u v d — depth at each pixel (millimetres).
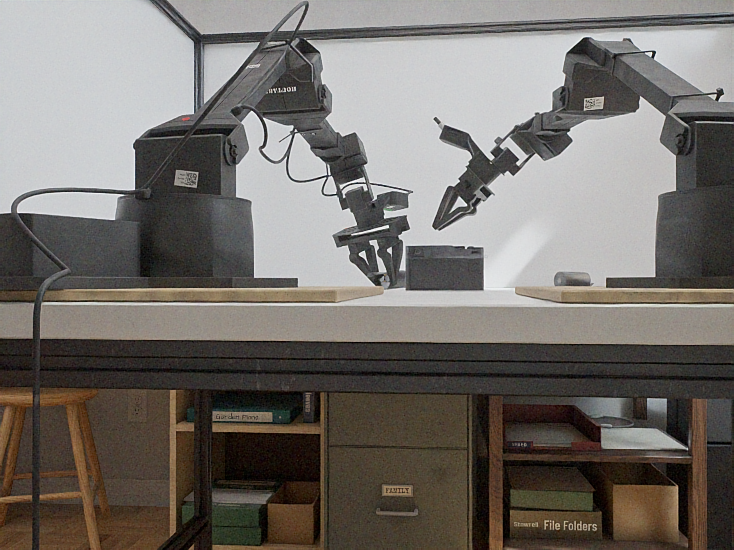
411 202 1738
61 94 1176
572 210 1694
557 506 1952
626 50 836
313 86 919
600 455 1844
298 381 489
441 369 486
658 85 721
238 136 675
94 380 506
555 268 1697
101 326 495
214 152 655
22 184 1069
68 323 498
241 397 2221
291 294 492
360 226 1254
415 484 1833
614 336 455
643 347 463
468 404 1823
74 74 1217
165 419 2526
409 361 488
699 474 1817
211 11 2520
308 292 490
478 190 1214
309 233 1767
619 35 1684
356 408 1848
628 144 1680
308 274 1766
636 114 1678
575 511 1941
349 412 1850
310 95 927
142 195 615
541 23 1688
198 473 1748
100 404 2548
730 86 1654
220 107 744
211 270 623
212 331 486
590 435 2000
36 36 1105
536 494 1961
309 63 888
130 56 1430
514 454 1863
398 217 1229
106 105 1330
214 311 486
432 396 1831
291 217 1772
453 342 468
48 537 2209
